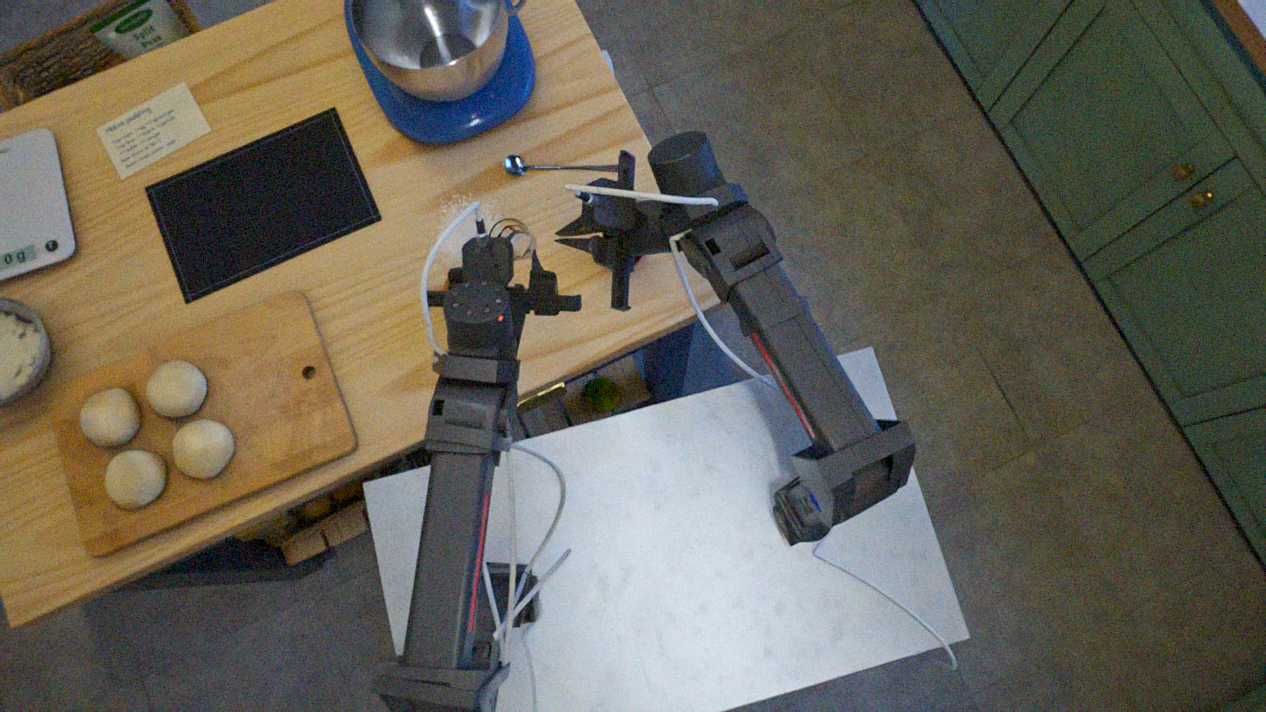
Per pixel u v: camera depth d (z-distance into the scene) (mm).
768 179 2220
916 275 2159
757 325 754
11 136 1263
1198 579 1984
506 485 1170
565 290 1207
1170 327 1867
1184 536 2008
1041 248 2176
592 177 1247
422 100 1236
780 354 749
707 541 1153
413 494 1167
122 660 1941
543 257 1218
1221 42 1435
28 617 1102
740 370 2101
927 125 2256
